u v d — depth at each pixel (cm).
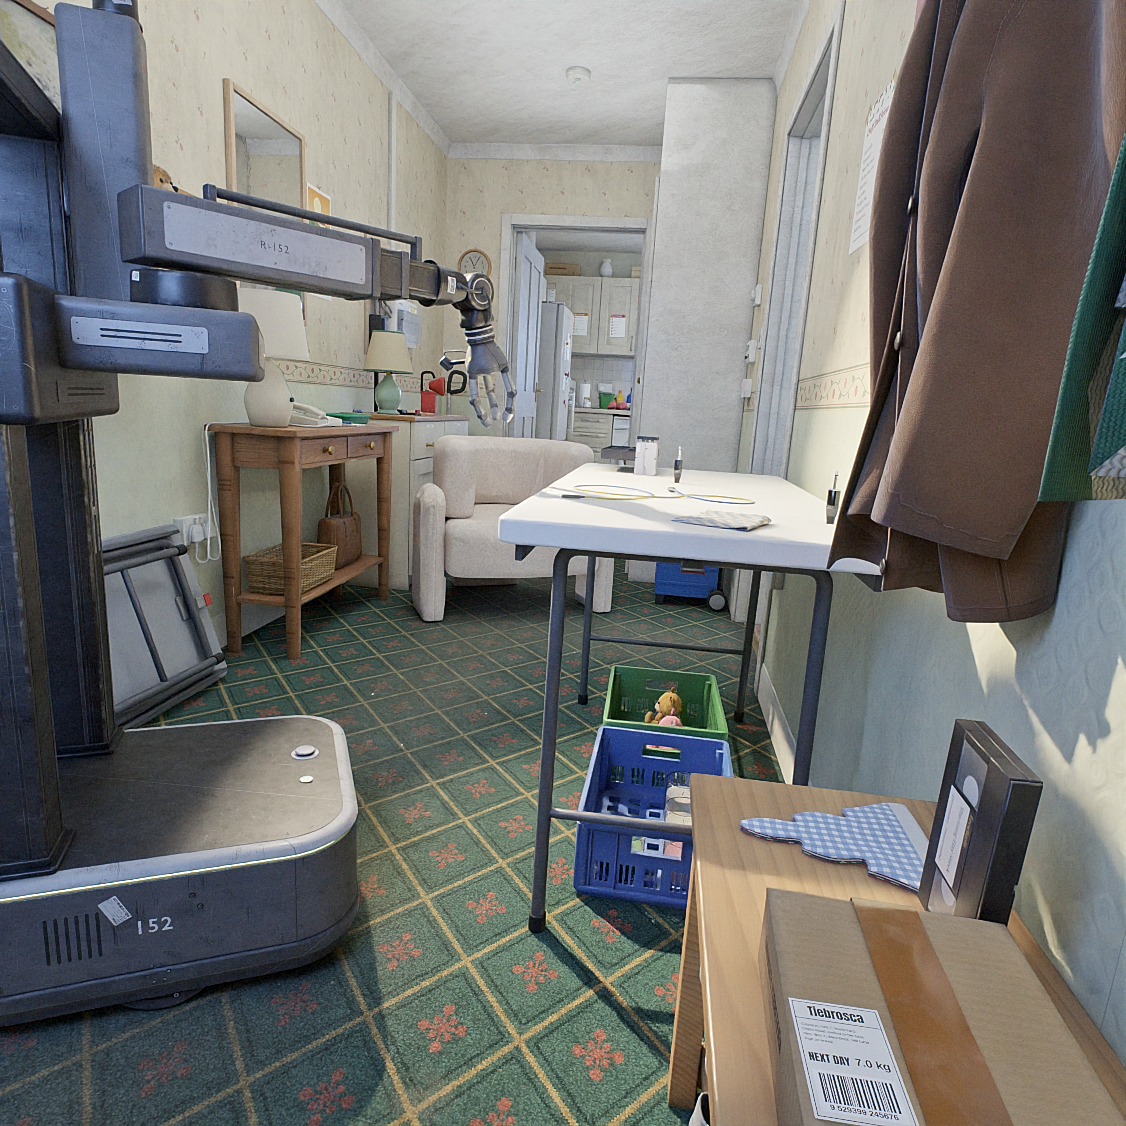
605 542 102.9
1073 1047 45.3
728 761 158.4
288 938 109.2
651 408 377.2
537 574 303.2
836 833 78.7
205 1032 103.8
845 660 142.6
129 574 200.0
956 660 91.9
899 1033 45.4
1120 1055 56.2
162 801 115.5
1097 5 59.1
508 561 296.9
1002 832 55.5
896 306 73.7
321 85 293.9
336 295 123.4
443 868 143.4
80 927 98.3
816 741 160.0
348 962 118.2
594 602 328.3
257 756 131.5
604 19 297.8
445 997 112.4
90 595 123.4
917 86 69.3
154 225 98.7
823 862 74.7
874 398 76.5
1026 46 63.3
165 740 135.3
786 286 297.5
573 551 116.4
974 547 65.8
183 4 211.6
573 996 114.1
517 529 104.3
